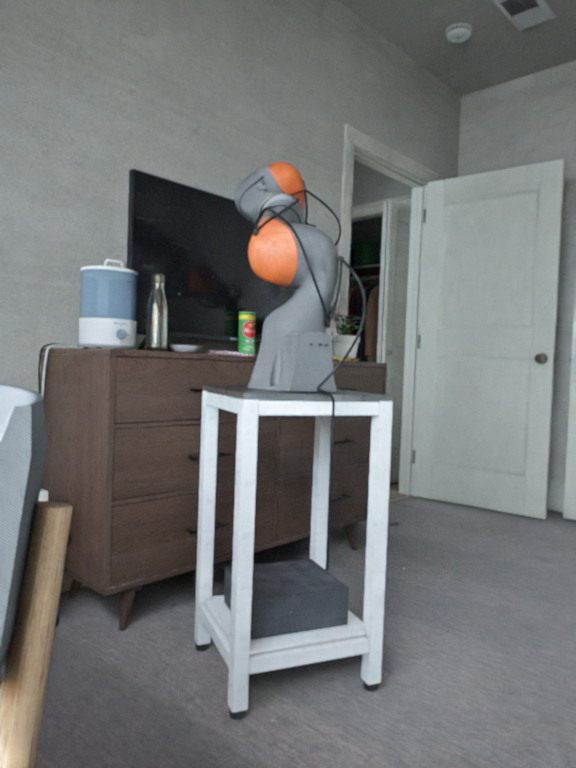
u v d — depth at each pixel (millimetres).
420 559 2538
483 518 3296
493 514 3398
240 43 2527
